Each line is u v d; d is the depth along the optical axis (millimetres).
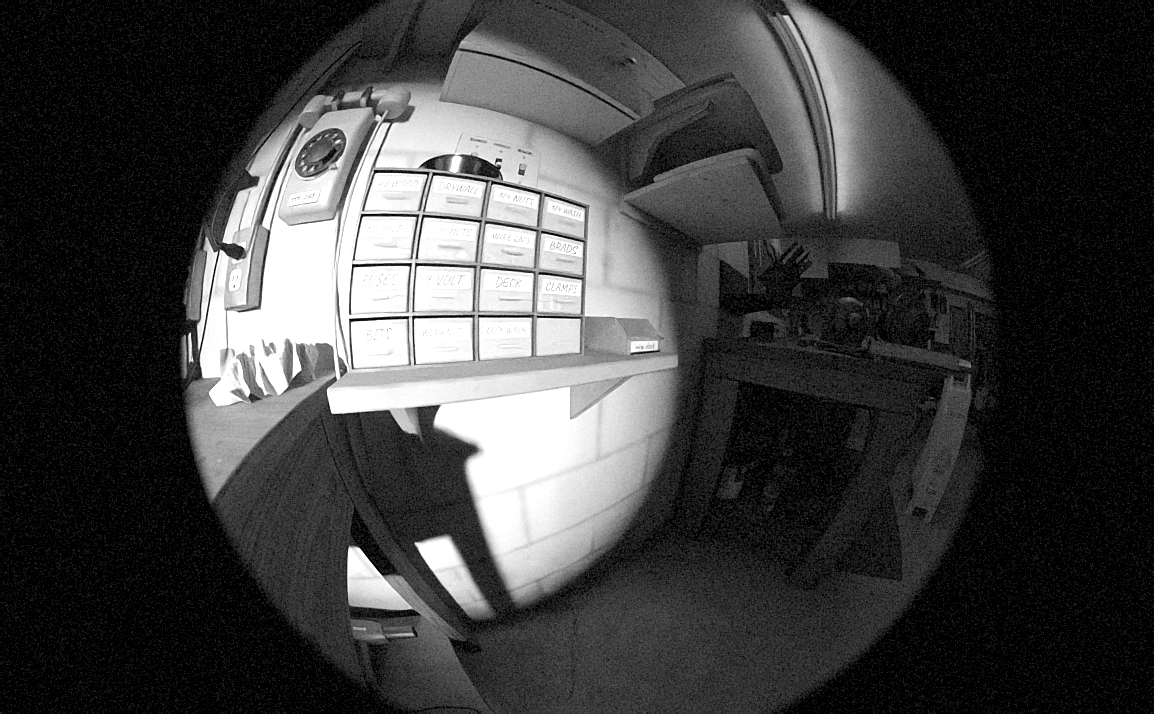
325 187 121
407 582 180
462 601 326
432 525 306
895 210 627
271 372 80
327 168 109
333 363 205
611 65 240
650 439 677
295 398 95
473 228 194
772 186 313
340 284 200
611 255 496
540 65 176
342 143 105
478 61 139
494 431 382
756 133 324
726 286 875
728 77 202
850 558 305
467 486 353
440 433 322
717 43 303
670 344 673
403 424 200
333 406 98
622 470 616
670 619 415
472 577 352
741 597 427
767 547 547
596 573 643
